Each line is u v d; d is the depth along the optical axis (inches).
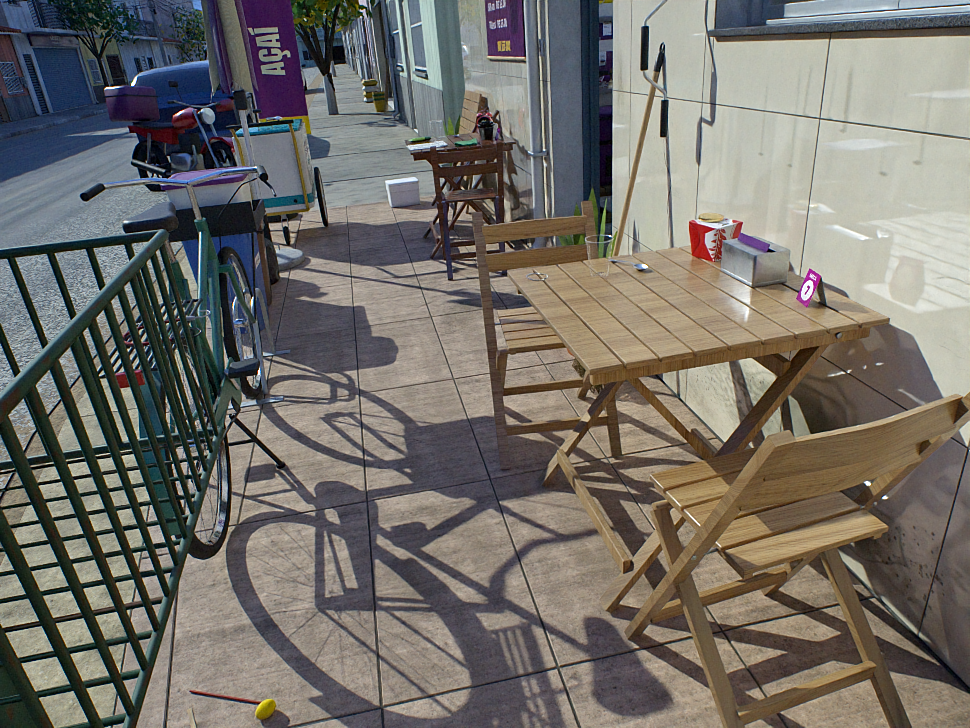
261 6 222.45
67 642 71.32
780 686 59.83
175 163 328.31
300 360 132.07
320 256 198.64
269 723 60.56
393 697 61.97
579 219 94.09
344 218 241.52
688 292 68.73
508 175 202.35
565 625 67.87
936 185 53.62
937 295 55.16
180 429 27.78
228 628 71.07
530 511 84.56
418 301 157.06
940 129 52.45
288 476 95.89
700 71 85.91
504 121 196.66
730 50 78.66
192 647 69.14
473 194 171.17
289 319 153.11
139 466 22.98
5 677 25.27
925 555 60.85
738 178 81.18
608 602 68.67
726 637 65.19
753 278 67.52
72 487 17.82
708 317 62.06
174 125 322.21
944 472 57.26
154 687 65.01
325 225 228.38
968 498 55.27
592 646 65.30
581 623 67.94
